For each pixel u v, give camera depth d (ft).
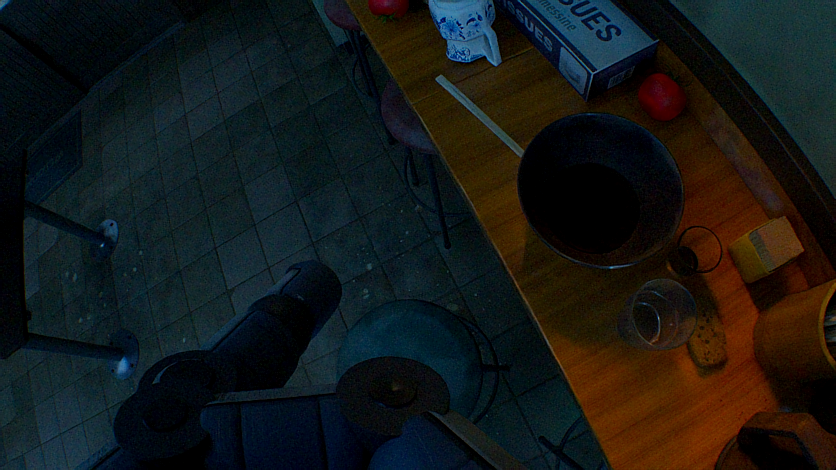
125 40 6.878
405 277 4.842
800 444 0.786
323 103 5.767
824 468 0.736
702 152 1.574
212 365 0.255
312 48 6.136
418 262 4.863
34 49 5.849
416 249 4.910
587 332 1.481
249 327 0.297
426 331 2.653
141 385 0.229
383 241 5.014
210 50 6.659
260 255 5.277
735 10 1.152
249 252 5.322
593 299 1.509
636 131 1.410
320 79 5.910
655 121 1.650
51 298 5.906
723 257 1.449
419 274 4.822
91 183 6.408
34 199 6.704
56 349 4.145
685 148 1.593
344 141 5.509
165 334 5.245
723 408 1.304
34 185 6.828
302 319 0.342
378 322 2.727
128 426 0.166
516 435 4.156
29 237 6.467
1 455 5.316
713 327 1.351
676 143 1.607
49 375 5.509
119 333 5.380
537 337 4.394
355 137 5.494
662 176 1.402
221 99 6.220
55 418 5.266
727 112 1.399
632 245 1.436
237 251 5.363
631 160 1.497
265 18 6.598
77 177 6.550
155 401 0.181
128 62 7.162
